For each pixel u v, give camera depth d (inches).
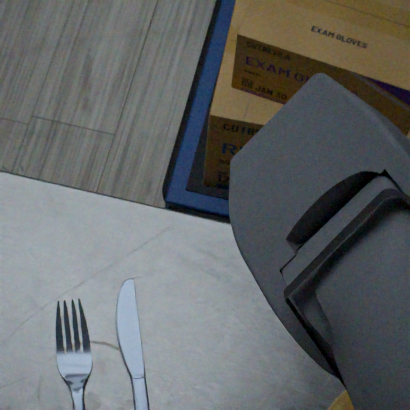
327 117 18.53
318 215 18.24
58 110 79.99
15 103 80.08
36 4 84.20
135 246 36.19
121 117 79.98
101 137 79.14
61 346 34.35
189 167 71.27
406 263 15.99
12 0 84.26
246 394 34.09
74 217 36.57
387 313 15.38
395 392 14.40
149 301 35.33
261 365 34.54
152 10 84.49
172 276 35.77
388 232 16.47
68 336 34.45
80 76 81.42
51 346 34.48
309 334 17.26
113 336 34.73
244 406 33.91
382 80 58.80
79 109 80.12
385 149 17.42
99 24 83.64
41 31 83.09
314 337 17.50
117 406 33.71
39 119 79.57
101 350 34.50
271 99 63.79
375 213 16.85
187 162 71.43
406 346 14.74
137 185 77.50
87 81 81.25
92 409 33.63
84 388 33.92
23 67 81.53
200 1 85.10
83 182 77.40
